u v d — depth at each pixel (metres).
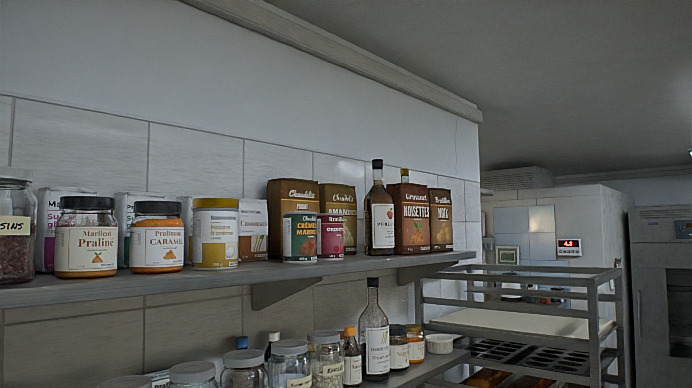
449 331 1.579
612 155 3.810
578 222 3.375
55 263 0.622
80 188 0.769
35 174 0.783
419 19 1.347
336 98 1.438
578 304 3.339
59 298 0.544
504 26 1.394
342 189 1.298
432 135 1.903
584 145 3.364
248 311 1.119
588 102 2.231
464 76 1.846
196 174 1.033
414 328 1.336
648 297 3.727
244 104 1.157
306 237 0.947
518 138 3.092
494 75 1.835
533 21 1.360
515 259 3.663
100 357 0.846
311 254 0.952
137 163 0.928
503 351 1.590
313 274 0.886
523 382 1.536
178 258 0.726
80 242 0.618
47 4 0.816
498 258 3.758
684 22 1.348
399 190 1.264
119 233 0.819
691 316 4.177
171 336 0.960
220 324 1.055
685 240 3.592
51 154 0.805
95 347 0.840
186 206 0.917
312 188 1.186
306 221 0.950
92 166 0.859
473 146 2.209
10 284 0.546
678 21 1.343
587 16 1.323
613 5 1.254
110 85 0.899
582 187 3.371
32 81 0.790
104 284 0.586
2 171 0.548
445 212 1.431
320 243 1.029
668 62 1.685
